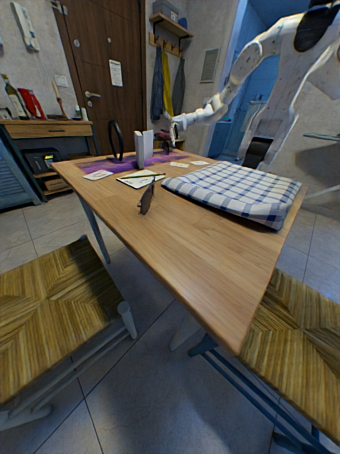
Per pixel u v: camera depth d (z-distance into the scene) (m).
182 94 2.362
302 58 0.586
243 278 0.211
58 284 0.475
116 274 0.986
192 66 2.152
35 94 1.362
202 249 0.251
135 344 0.700
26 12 1.111
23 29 1.121
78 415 0.530
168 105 2.184
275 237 0.290
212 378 0.626
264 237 0.288
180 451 0.487
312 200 1.824
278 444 0.498
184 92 2.401
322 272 1.113
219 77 1.965
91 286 0.470
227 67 1.946
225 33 1.746
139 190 0.417
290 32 0.572
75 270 0.513
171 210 0.344
